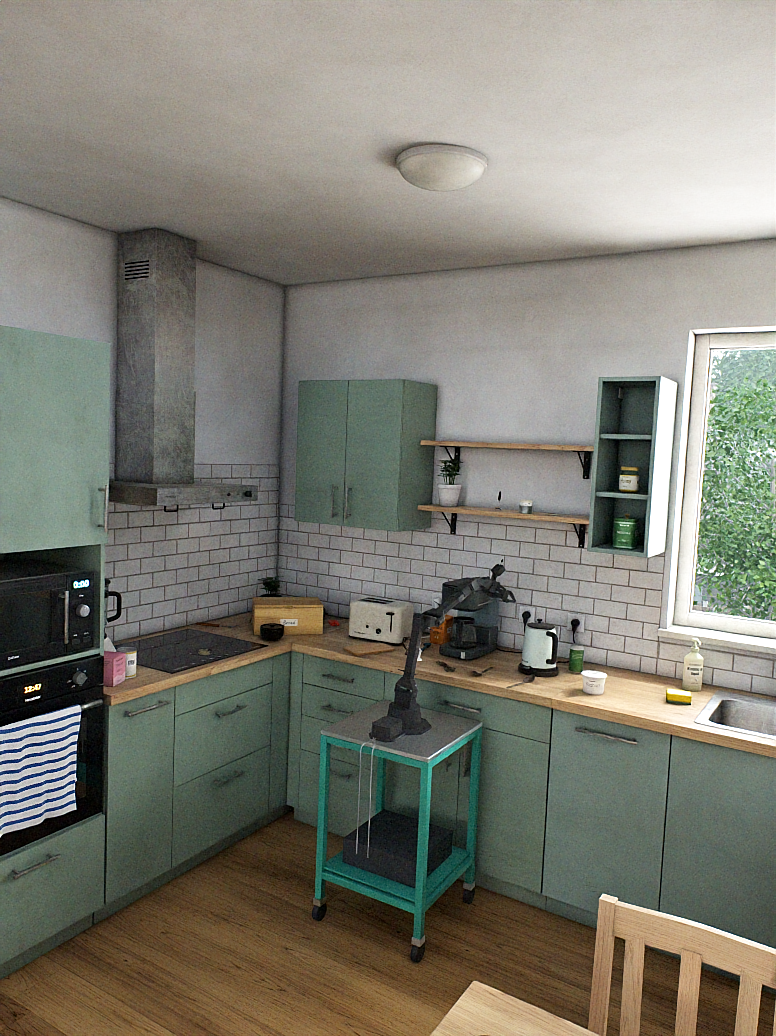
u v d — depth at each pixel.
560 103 2.007
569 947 2.994
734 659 3.285
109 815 2.940
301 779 3.786
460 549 3.933
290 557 4.517
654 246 3.302
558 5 1.577
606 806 2.995
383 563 4.180
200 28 1.722
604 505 3.380
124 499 3.262
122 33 1.759
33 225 3.131
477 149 2.330
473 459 3.872
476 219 3.022
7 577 2.598
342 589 4.332
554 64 1.811
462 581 3.702
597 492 3.262
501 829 3.235
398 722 2.987
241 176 2.652
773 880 2.701
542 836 3.141
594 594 3.583
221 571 4.183
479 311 3.811
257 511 4.385
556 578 3.675
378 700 3.523
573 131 2.175
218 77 1.946
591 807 3.026
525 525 3.747
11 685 2.551
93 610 2.805
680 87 1.899
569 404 3.600
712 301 3.257
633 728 2.923
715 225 2.981
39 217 3.150
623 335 3.455
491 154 2.364
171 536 3.866
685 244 3.254
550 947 2.988
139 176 2.701
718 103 1.976
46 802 2.629
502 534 3.807
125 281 3.453
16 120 2.273
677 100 1.967
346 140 2.304
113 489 3.294
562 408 3.619
